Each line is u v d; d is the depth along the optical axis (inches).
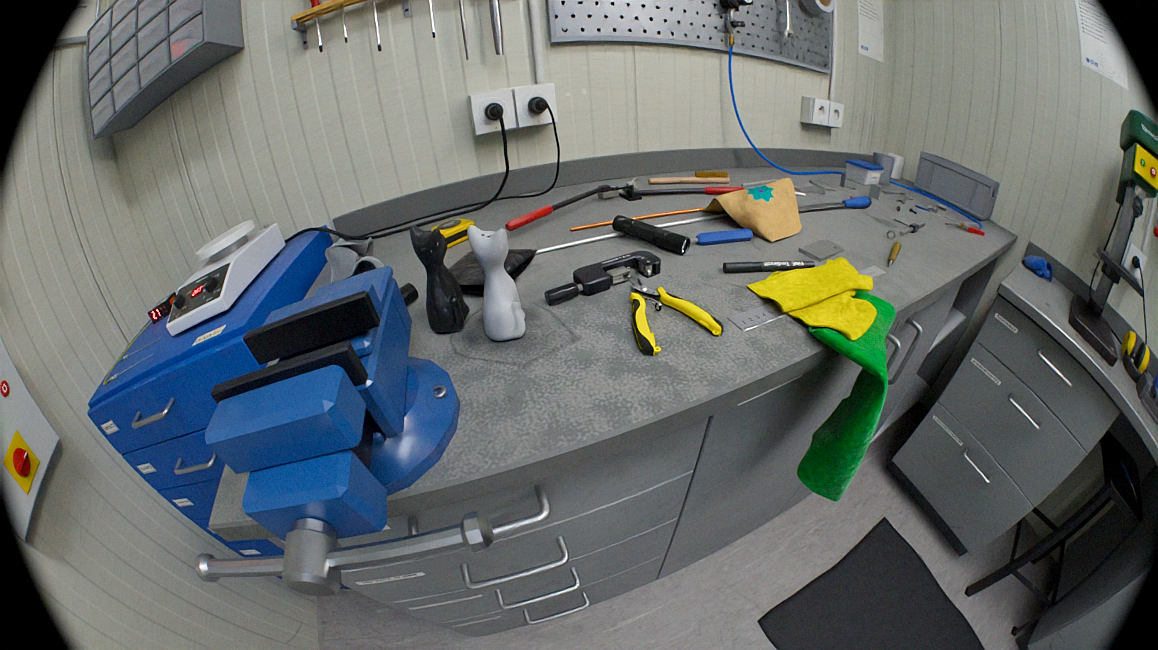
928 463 30.54
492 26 20.58
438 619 19.66
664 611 31.20
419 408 9.58
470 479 8.92
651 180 29.99
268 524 4.62
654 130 31.66
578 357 12.50
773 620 27.82
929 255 18.11
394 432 8.31
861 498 37.40
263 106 17.51
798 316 12.97
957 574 23.59
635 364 12.01
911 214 25.43
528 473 9.57
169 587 10.03
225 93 14.87
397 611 30.82
